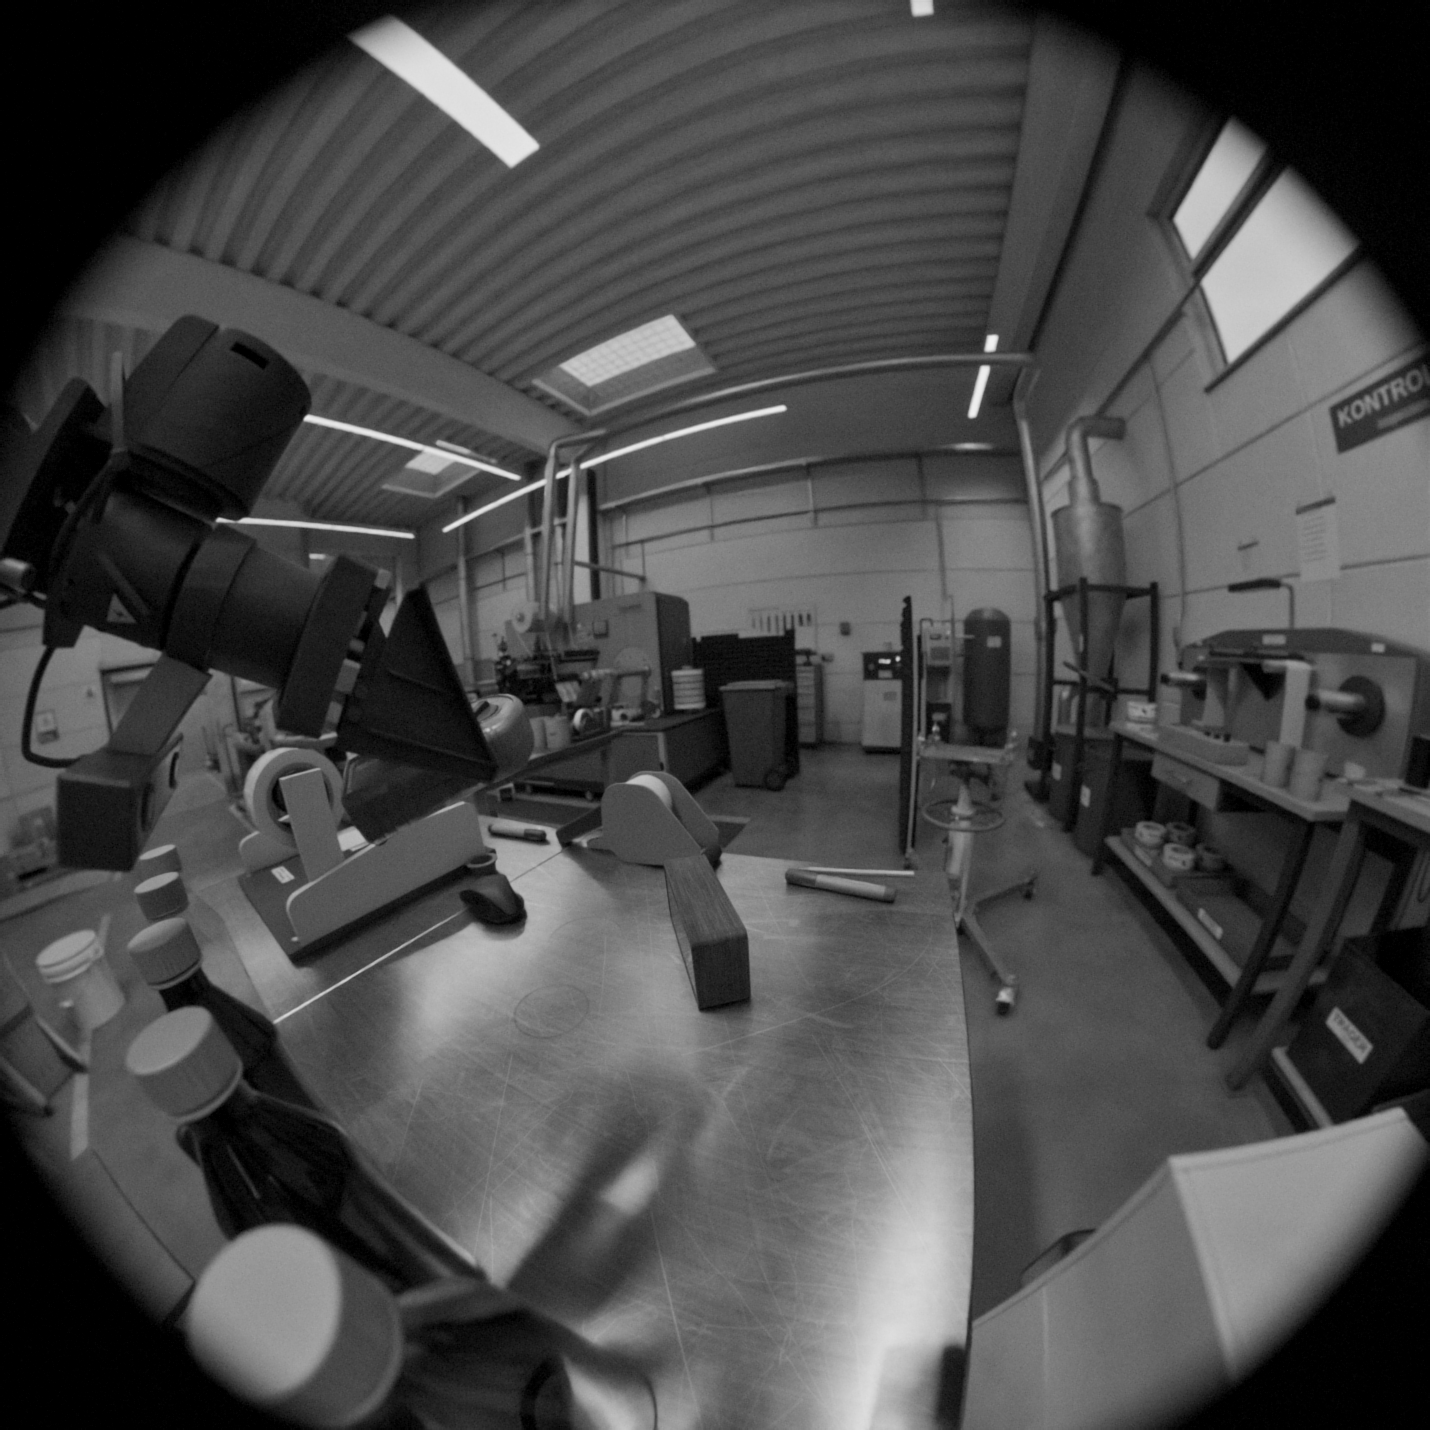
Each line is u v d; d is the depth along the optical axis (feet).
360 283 5.642
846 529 15.805
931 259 7.372
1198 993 2.871
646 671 12.257
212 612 0.291
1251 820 3.628
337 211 3.272
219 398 0.211
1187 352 3.098
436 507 22.715
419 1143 0.560
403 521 23.153
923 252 7.005
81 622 0.171
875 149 4.025
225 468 0.257
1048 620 8.440
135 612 0.217
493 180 4.111
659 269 8.126
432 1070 0.754
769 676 13.128
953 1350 0.225
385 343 7.763
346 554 0.385
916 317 10.112
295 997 0.871
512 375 12.027
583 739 5.387
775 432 15.736
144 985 2.704
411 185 3.506
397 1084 0.689
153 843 7.690
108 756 0.203
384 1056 0.760
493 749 0.666
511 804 11.906
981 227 5.629
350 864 1.296
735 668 13.492
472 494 22.364
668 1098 0.756
